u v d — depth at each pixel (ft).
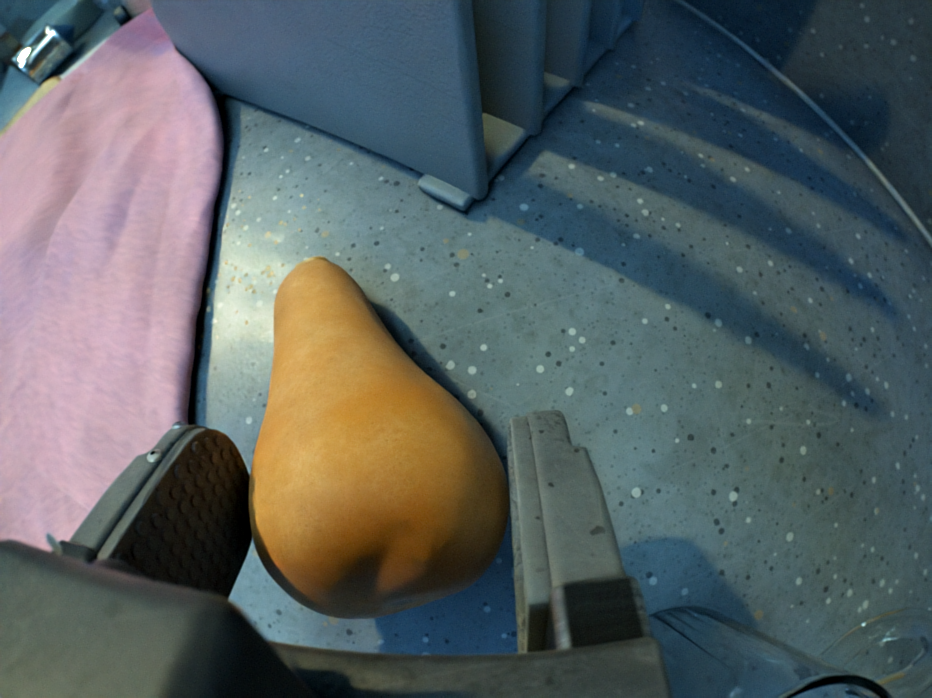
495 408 0.505
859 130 0.539
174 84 0.781
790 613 0.386
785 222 0.539
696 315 0.513
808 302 0.500
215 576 0.286
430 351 0.533
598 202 0.573
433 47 0.354
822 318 0.491
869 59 0.436
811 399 0.462
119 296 0.604
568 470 0.231
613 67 0.657
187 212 0.607
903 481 0.406
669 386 0.491
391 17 0.341
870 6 0.374
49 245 0.614
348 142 0.650
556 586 0.167
